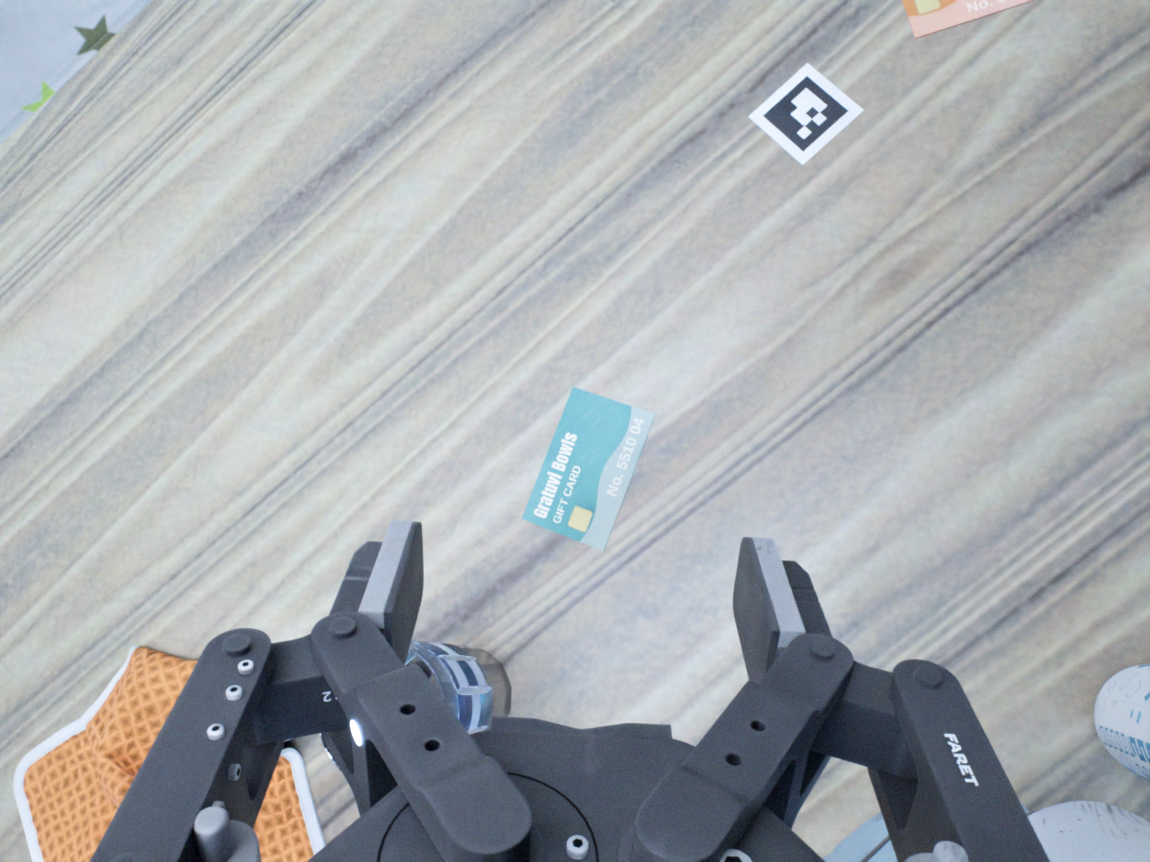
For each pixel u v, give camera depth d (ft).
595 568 1.718
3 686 2.044
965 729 0.504
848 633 1.572
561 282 1.849
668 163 1.834
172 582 1.971
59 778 1.948
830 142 1.748
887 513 1.592
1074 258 1.585
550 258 1.867
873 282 1.675
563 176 1.894
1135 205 1.574
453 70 2.021
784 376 1.687
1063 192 1.611
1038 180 1.627
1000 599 1.516
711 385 1.723
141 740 1.804
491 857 0.394
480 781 0.428
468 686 1.486
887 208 1.693
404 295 1.946
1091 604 1.477
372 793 0.514
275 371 2.000
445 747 0.457
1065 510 1.514
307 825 1.771
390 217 1.993
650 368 1.762
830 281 1.697
